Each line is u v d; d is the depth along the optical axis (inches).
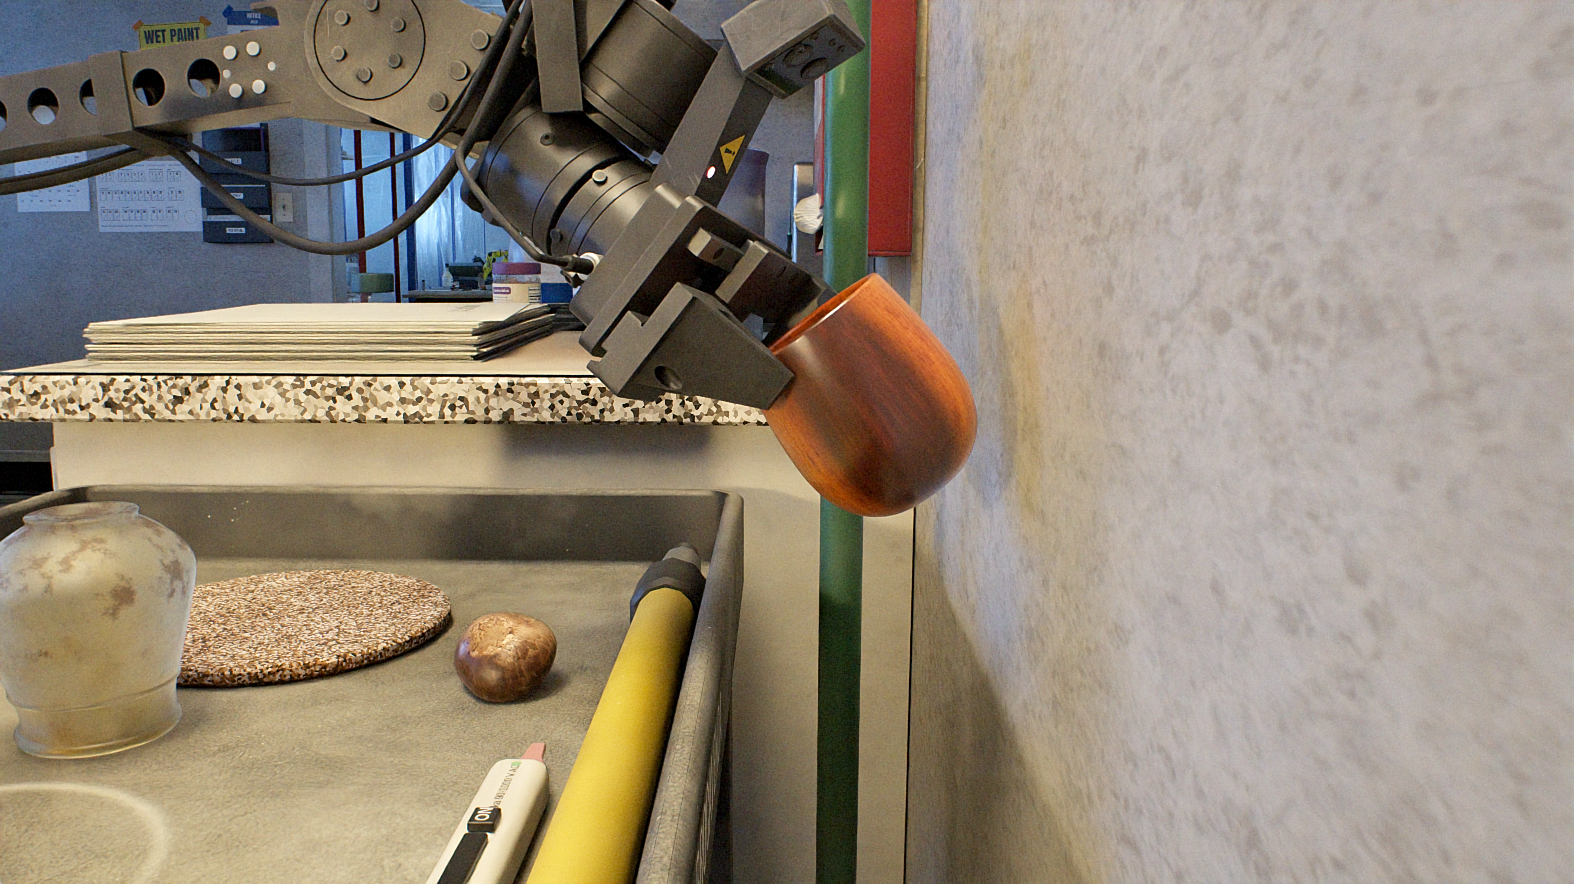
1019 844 17.61
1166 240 11.06
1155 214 11.39
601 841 13.28
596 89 17.58
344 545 29.55
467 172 16.75
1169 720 10.88
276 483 31.14
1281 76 8.46
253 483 31.14
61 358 178.55
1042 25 16.36
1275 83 8.56
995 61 20.00
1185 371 10.53
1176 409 10.77
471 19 17.49
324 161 173.52
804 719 32.36
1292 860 8.18
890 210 29.69
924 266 29.93
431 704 20.47
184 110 18.92
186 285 176.96
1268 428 8.71
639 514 29.49
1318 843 7.78
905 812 33.50
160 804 16.46
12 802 16.37
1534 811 5.49
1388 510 6.94
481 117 17.52
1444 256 6.34
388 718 19.81
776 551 31.58
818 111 32.24
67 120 19.20
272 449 30.99
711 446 31.10
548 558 29.66
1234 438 9.37
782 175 94.55
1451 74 6.25
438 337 33.15
